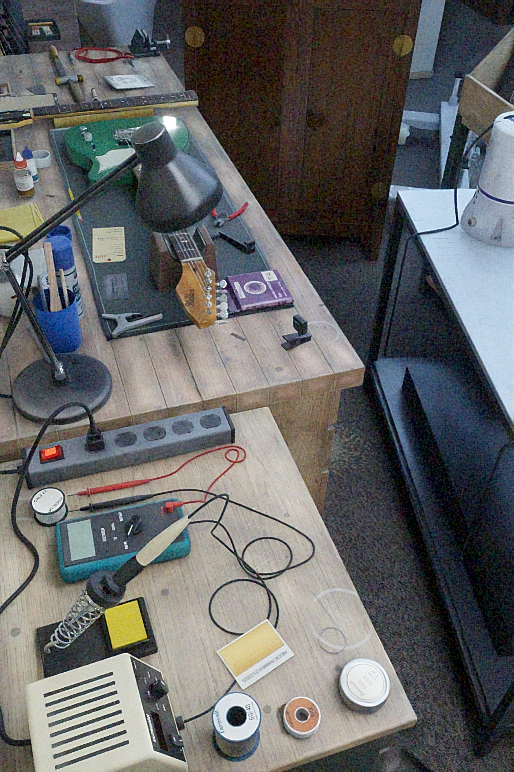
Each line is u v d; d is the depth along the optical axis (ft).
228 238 5.246
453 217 6.462
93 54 8.016
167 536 2.683
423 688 5.945
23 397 3.993
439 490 6.799
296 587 3.253
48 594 3.192
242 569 3.313
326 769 2.993
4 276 4.426
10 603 3.155
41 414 3.911
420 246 6.233
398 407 7.626
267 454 3.824
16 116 6.537
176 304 4.728
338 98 8.912
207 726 2.801
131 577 2.748
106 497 3.587
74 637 2.873
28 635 3.050
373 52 8.527
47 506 3.415
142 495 3.563
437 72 16.055
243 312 4.687
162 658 2.994
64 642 2.874
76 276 4.419
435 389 7.358
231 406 4.212
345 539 6.986
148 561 2.724
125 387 4.163
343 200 9.866
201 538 3.428
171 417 4.115
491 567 5.847
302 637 3.080
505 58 7.979
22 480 3.411
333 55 8.564
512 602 5.622
